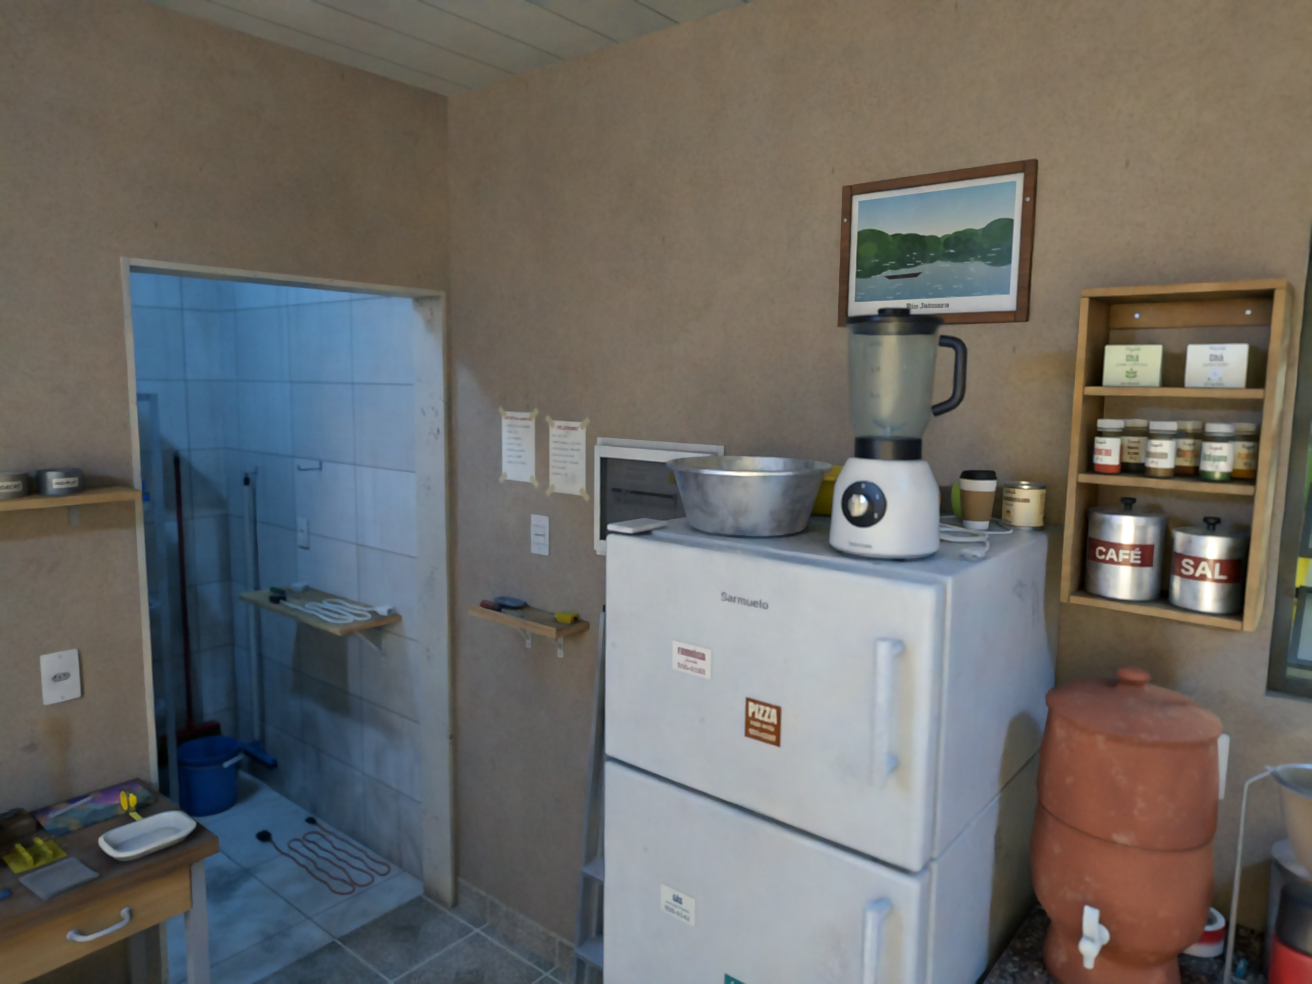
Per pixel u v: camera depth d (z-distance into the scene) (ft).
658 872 5.008
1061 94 5.332
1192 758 4.112
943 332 5.914
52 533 6.586
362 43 7.572
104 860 5.950
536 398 8.502
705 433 7.247
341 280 8.218
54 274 6.457
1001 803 4.885
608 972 5.341
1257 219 4.766
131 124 6.764
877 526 4.286
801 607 4.260
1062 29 5.299
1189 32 4.893
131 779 7.167
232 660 13.157
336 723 11.411
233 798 12.184
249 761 13.115
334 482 10.958
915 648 3.903
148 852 6.004
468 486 9.277
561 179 8.049
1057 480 5.530
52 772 6.720
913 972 4.057
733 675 4.554
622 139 7.551
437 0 6.688
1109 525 4.923
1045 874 4.490
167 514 12.266
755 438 6.939
